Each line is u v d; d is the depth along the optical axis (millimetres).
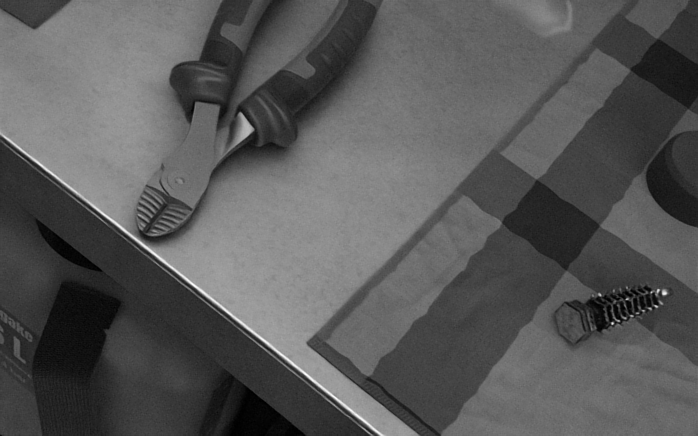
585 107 536
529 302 453
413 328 430
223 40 468
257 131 450
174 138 457
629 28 582
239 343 421
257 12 484
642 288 459
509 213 480
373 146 484
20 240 773
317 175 465
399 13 543
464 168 491
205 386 765
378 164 478
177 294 427
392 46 527
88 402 778
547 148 511
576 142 519
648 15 593
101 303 751
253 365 425
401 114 501
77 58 469
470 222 471
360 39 495
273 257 433
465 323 438
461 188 482
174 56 485
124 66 473
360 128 489
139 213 421
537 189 494
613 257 481
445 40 540
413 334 428
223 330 422
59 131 443
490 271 458
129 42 483
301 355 410
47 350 756
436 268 451
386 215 462
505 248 467
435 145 495
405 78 516
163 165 432
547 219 484
